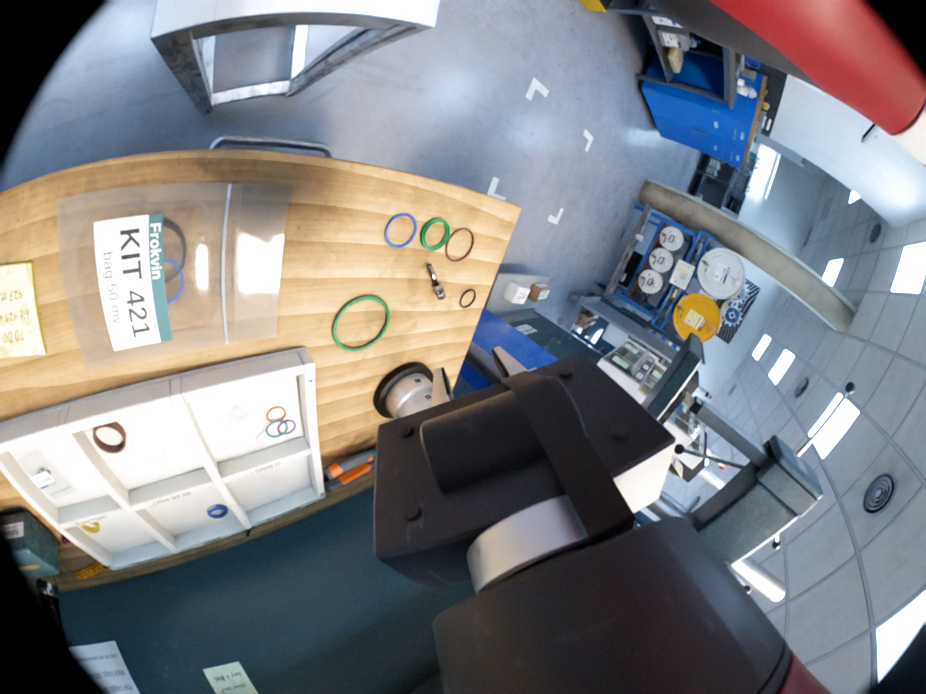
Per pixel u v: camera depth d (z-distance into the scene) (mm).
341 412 363
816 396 1863
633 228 3597
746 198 4603
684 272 2848
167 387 149
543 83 1186
